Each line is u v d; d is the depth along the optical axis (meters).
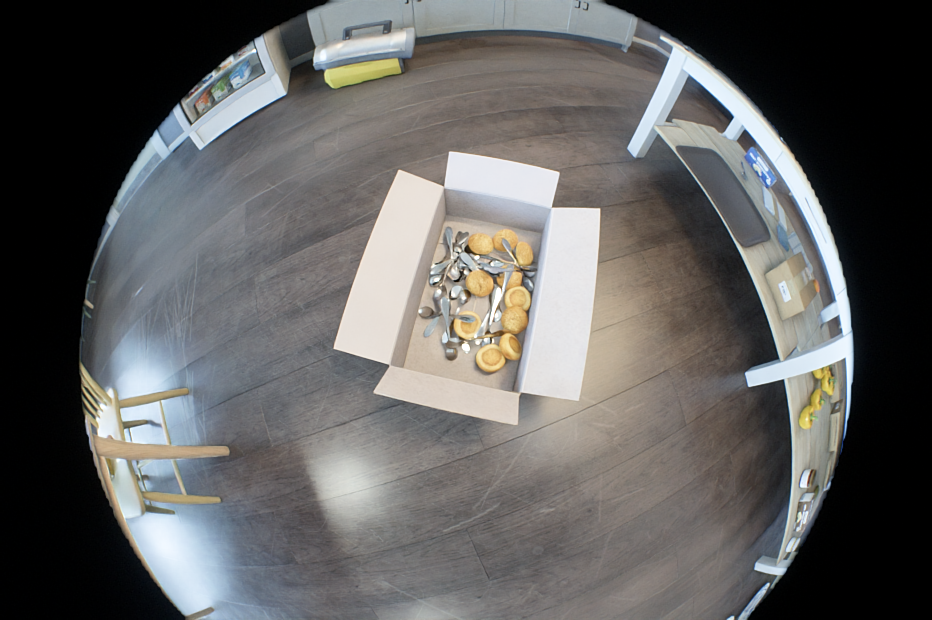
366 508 0.890
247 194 1.086
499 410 0.726
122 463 0.450
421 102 1.158
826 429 0.659
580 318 0.769
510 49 1.280
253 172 1.109
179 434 0.914
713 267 1.023
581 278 0.790
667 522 0.869
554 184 0.831
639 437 0.922
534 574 0.852
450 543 0.873
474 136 1.111
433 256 1.009
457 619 0.821
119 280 1.054
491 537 0.876
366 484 0.903
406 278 0.828
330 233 1.037
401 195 0.833
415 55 1.263
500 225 1.029
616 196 1.065
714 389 0.943
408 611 0.826
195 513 0.860
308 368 0.959
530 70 1.224
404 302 0.823
